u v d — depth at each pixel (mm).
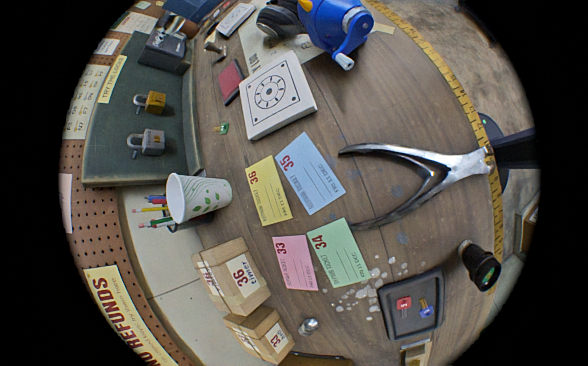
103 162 152
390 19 159
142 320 119
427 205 165
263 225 268
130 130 223
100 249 118
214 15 375
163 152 298
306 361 222
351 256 206
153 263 234
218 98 323
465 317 100
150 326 127
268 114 234
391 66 174
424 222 166
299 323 248
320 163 223
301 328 220
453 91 136
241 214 293
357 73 197
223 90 296
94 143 131
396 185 183
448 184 138
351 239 207
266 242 270
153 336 113
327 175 220
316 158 226
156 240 267
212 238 342
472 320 86
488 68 462
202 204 235
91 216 121
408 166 176
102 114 147
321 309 228
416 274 166
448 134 148
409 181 176
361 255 201
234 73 283
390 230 186
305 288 238
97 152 138
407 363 111
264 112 237
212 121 330
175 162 322
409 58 160
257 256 281
